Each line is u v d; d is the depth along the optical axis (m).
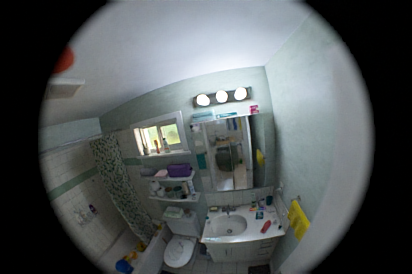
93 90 0.528
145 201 1.469
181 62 0.636
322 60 0.232
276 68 0.642
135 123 1.163
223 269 0.888
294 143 0.628
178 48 0.467
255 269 0.765
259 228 0.806
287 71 0.521
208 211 1.192
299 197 0.539
